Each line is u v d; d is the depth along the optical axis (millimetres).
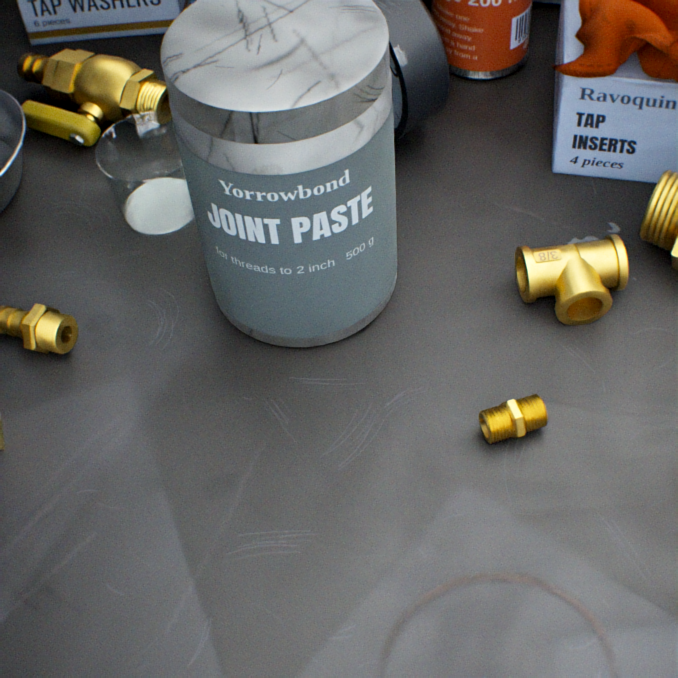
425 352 411
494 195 461
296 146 327
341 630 344
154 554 364
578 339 411
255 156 328
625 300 421
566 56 426
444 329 417
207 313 429
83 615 351
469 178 468
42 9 532
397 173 472
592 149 451
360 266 385
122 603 353
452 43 495
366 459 384
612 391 395
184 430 395
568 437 384
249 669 337
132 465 387
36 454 392
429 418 393
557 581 350
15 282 446
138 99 482
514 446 383
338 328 406
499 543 360
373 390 402
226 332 423
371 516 369
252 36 333
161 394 406
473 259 439
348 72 318
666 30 390
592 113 434
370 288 400
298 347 416
